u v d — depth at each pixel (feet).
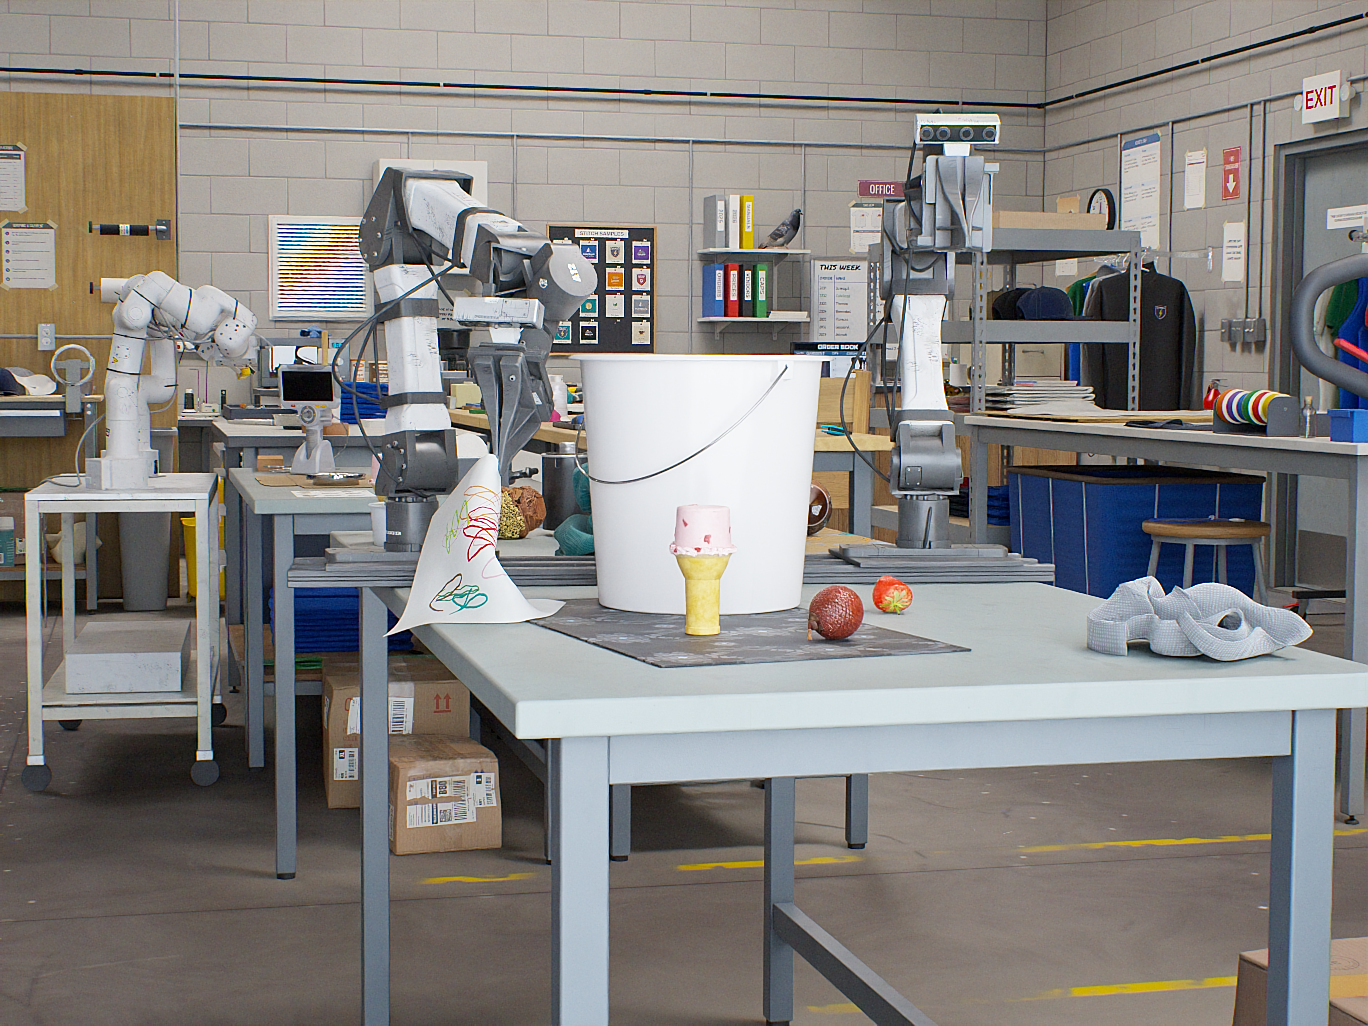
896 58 41.190
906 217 8.178
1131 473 24.051
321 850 15.504
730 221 39.631
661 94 39.971
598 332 40.128
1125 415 22.030
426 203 8.122
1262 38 33.839
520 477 15.766
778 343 41.018
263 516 23.088
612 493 7.372
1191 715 6.075
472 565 7.221
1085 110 40.186
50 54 37.515
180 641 18.775
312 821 16.474
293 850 14.627
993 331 24.173
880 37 41.082
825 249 41.113
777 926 11.276
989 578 8.502
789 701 5.666
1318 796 6.170
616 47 39.881
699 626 6.771
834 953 10.387
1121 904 14.070
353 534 10.686
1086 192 40.202
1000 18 41.633
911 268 8.618
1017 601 7.840
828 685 5.788
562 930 5.664
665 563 7.285
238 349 18.304
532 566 8.511
